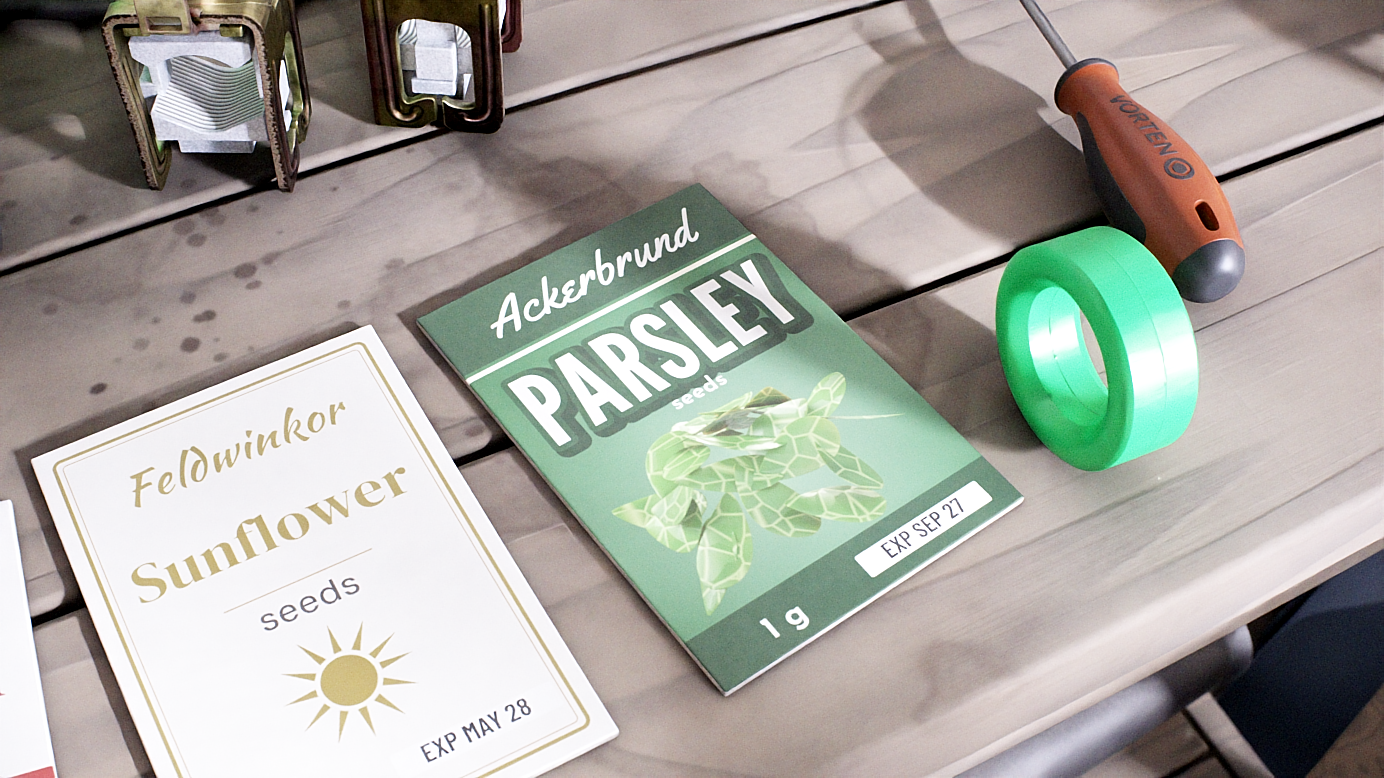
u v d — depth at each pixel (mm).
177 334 345
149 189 374
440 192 377
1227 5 443
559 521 319
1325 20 442
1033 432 340
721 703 295
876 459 330
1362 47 435
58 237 362
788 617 305
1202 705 975
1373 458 340
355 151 387
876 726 293
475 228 370
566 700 291
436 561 309
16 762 276
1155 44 429
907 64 416
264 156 382
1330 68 428
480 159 385
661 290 357
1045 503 328
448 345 344
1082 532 323
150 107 362
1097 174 372
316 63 406
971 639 306
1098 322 300
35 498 316
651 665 299
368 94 399
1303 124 411
